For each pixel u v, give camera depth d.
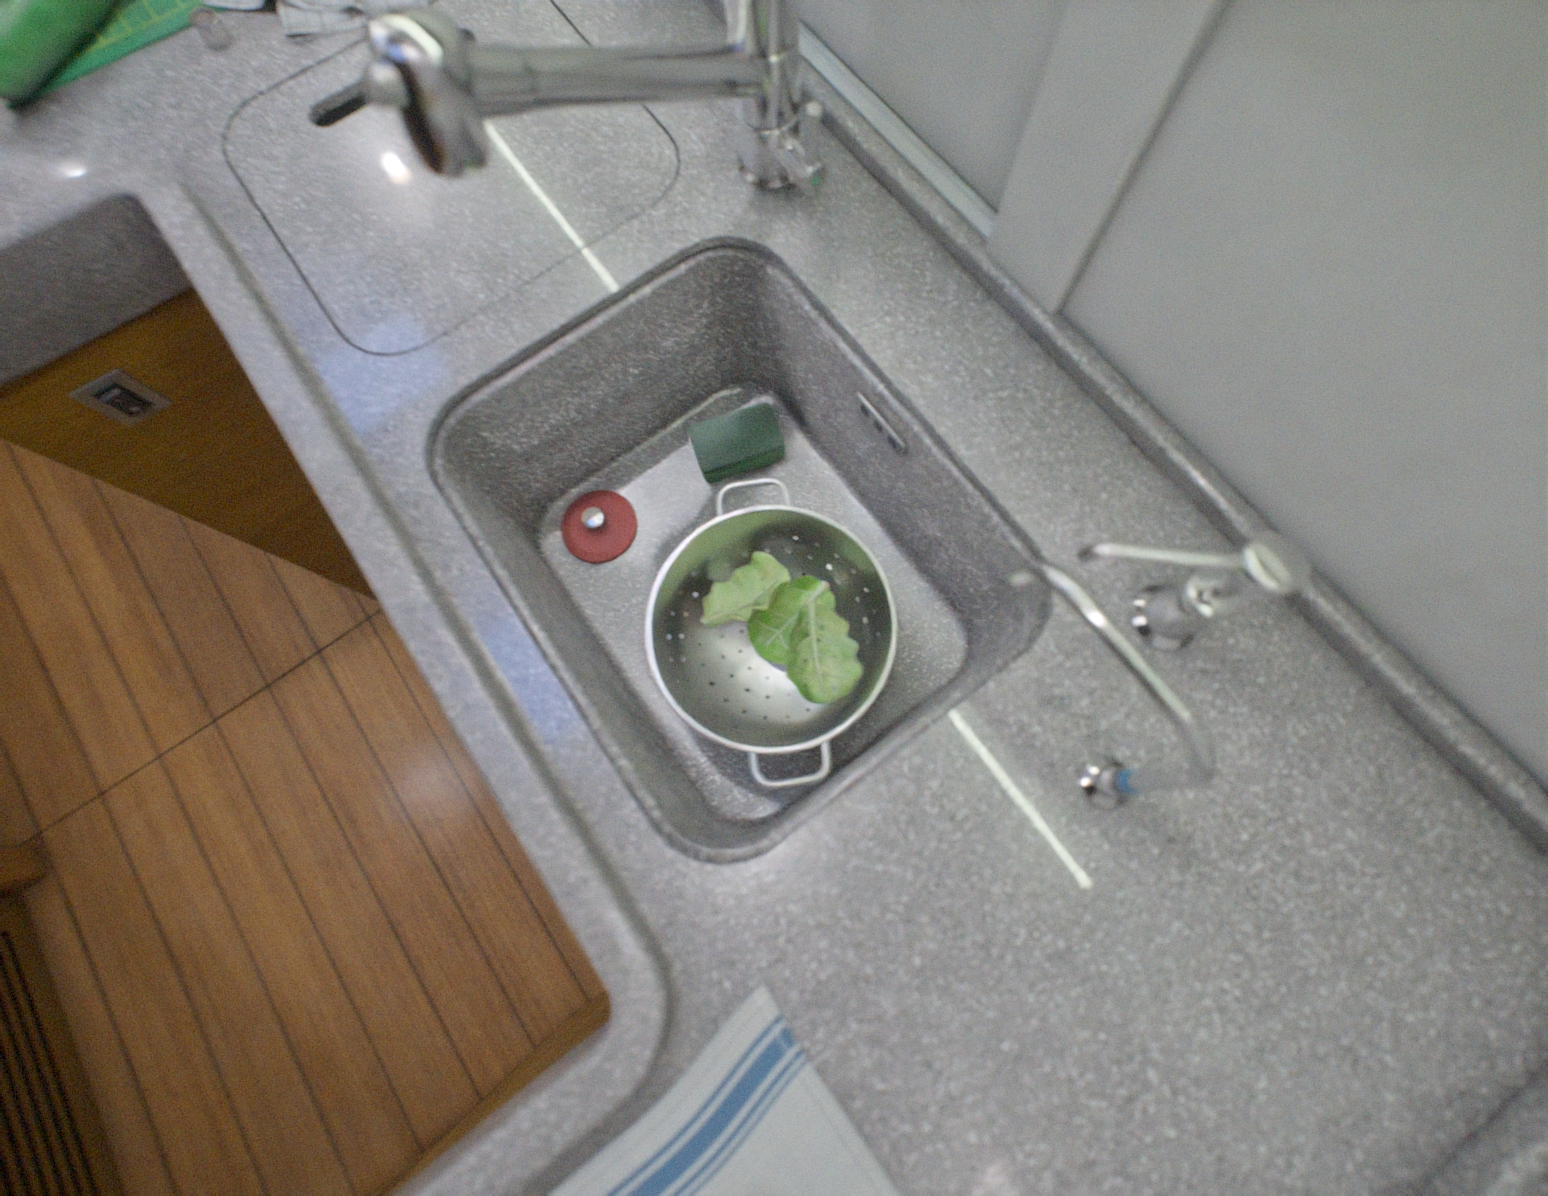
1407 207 0.322
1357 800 0.462
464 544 0.531
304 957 1.311
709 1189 0.416
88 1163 1.204
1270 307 0.401
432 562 0.528
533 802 0.450
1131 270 0.466
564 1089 0.407
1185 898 0.450
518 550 0.641
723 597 0.687
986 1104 0.423
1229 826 0.460
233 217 0.621
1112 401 0.526
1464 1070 0.422
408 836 1.363
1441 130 0.298
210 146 0.643
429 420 0.561
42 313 0.635
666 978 0.434
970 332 0.565
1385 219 0.331
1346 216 0.343
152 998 1.303
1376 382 0.377
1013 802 0.469
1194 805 0.464
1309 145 0.339
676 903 0.459
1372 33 0.298
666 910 0.458
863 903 0.456
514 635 0.511
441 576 0.525
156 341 0.721
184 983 1.308
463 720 0.466
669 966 0.446
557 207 0.613
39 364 0.664
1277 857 0.454
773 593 0.644
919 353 0.561
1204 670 0.488
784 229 0.598
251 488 0.934
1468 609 0.412
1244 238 0.390
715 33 0.660
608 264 0.595
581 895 0.434
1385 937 0.440
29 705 1.458
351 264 0.605
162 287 0.672
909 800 0.472
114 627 1.497
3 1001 1.238
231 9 0.686
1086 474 0.529
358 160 0.635
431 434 0.564
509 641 0.510
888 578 0.723
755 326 0.692
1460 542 0.392
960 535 0.597
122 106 0.658
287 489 0.972
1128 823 0.463
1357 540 0.445
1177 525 0.516
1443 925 0.441
